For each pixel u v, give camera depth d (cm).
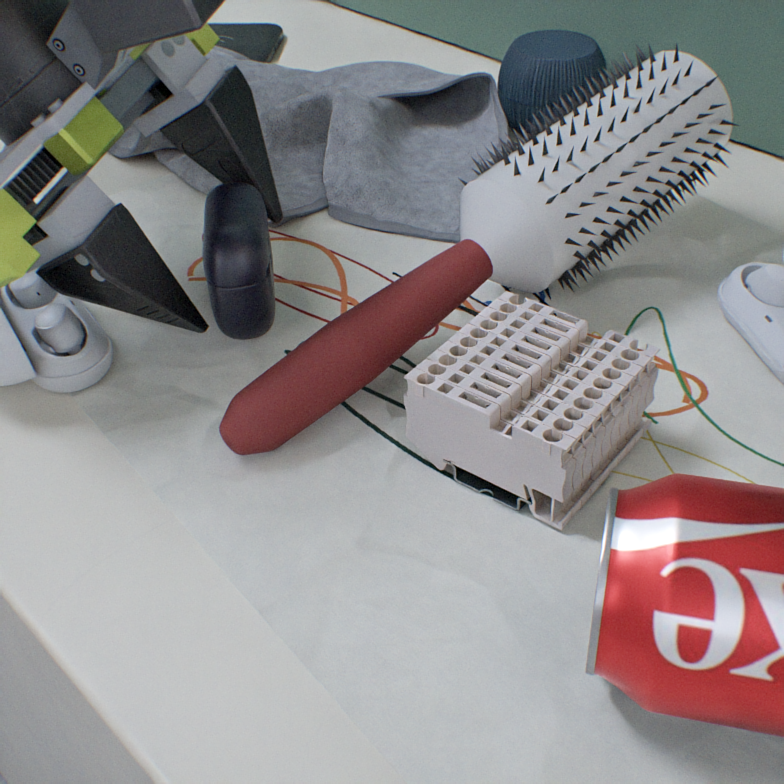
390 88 54.7
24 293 40.7
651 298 42.4
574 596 30.6
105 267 35.6
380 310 36.7
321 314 42.5
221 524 33.5
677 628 23.7
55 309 38.9
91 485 35.3
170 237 47.9
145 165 53.8
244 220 38.9
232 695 28.5
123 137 54.7
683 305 41.9
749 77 50.3
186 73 40.5
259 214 40.1
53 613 31.0
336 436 36.6
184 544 33.0
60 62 35.5
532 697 28.0
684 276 43.6
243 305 39.0
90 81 35.8
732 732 26.9
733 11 49.3
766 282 38.8
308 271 45.1
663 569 24.0
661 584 23.9
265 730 27.6
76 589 31.7
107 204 36.3
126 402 38.6
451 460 34.1
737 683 23.7
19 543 33.3
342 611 30.6
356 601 30.8
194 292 44.2
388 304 36.9
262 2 72.8
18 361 36.6
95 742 41.3
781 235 45.8
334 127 50.3
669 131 40.8
